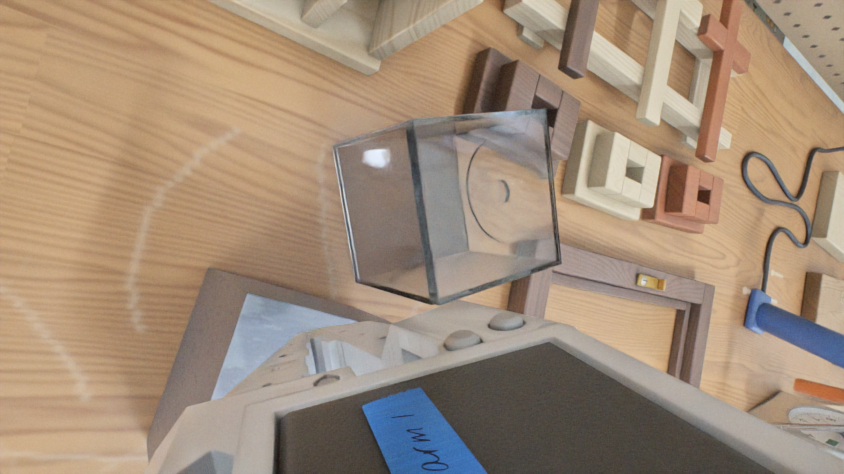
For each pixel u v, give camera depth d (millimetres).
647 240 406
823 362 654
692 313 434
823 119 600
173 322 211
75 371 192
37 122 181
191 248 213
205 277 213
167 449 63
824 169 612
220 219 219
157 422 199
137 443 206
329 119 244
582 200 342
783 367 580
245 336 150
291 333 158
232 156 220
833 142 623
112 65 193
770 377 561
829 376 670
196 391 162
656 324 422
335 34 231
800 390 465
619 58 332
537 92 283
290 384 78
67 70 185
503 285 318
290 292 215
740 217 495
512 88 272
